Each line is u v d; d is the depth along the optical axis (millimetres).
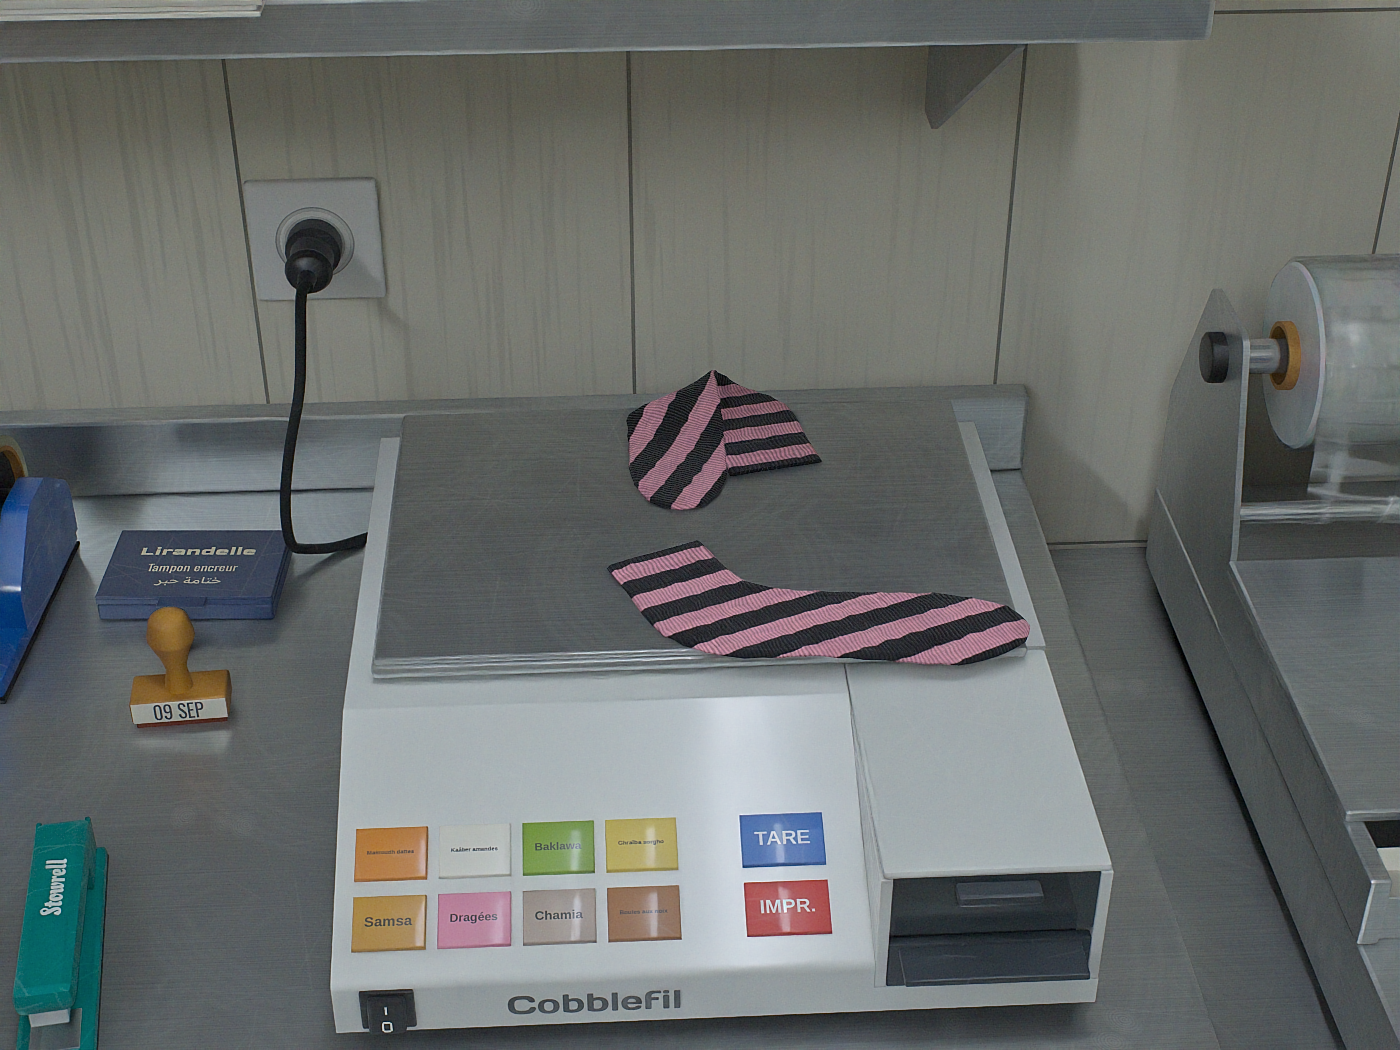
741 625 1099
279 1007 1040
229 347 1400
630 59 1304
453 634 1097
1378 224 1397
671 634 1093
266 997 1046
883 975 1007
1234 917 1207
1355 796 1106
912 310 1414
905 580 1139
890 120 1337
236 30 959
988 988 1016
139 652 1284
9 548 1271
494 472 1230
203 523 1403
